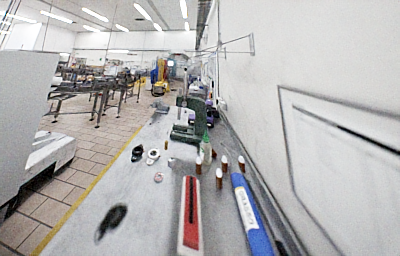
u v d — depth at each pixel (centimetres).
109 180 45.9
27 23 855.8
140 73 777.6
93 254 28.3
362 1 19.9
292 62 33.6
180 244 30.1
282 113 34.9
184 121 95.5
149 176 48.2
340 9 22.8
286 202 34.4
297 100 30.3
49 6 570.3
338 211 21.3
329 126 23.1
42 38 827.7
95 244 29.8
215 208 38.4
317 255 25.7
